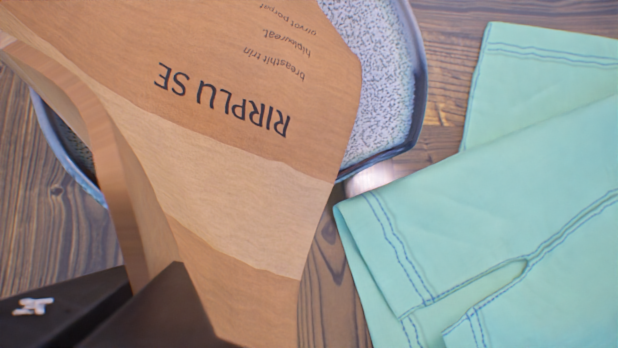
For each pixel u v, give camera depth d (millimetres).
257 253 185
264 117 179
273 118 180
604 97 262
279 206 189
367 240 225
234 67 175
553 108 276
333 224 233
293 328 187
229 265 173
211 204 176
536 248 237
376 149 196
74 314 66
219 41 176
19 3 143
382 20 212
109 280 84
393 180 246
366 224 225
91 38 161
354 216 224
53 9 153
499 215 237
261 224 187
